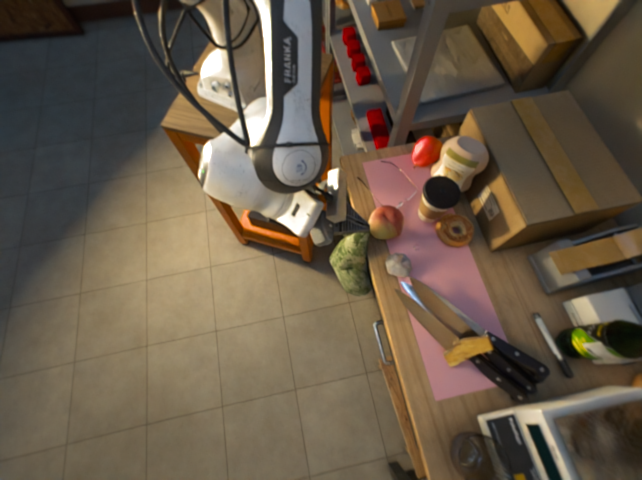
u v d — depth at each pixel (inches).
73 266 66.45
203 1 24.29
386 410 55.59
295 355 59.22
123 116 81.29
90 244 68.24
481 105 35.24
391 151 35.05
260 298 63.31
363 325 61.04
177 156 76.41
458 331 26.38
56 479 52.83
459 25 40.08
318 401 56.29
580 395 24.38
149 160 76.11
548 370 25.13
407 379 26.50
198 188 72.98
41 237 69.03
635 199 25.36
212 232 68.81
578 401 22.99
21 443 54.83
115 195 72.66
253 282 64.55
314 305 62.62
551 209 25.16
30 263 66.85
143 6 93.99
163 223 69.82
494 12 36.65
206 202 71.59
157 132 79.21
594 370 26.55
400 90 36.26
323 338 60.27
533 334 27.67
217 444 54.11
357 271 31.99
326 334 60.54
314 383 57.39
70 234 69.19
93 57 89.26
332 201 20.99
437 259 30.32
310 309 62.34
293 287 64.03
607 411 22.28
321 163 16.33
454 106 35.26
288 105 14.52
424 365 26.86
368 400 56.22
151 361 59.23
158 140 78.28
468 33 38.83
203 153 18.86
